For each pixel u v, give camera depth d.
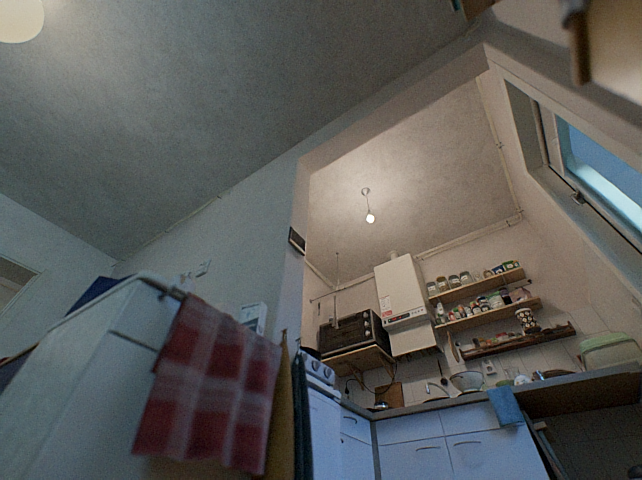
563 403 1.824
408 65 2.137
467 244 3.183
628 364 1.517
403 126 2.443
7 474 0.581
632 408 1.818
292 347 1.325
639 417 1.781
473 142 2.535
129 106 2.345
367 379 2.895
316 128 2.458
